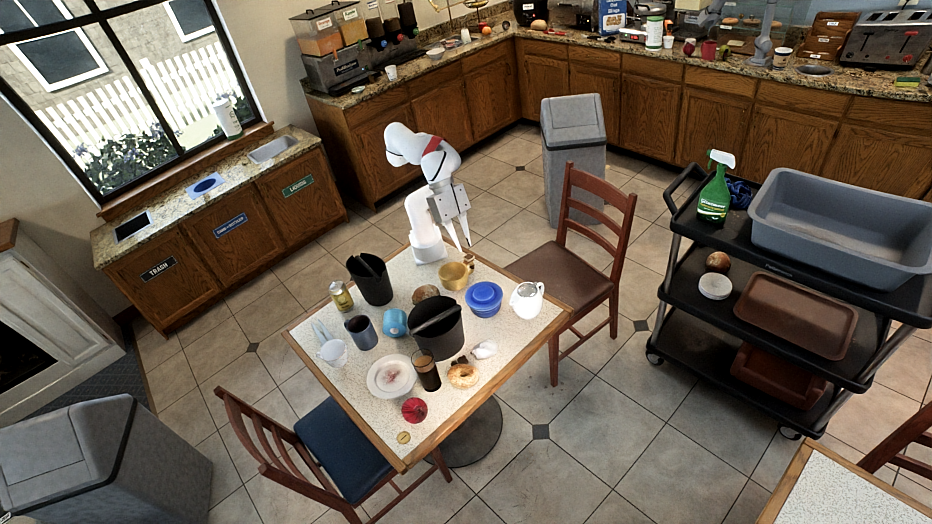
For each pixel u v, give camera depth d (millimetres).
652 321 2269
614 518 1605
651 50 2718
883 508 871
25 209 2340
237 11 2650
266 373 2447
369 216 3439
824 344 1424
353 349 1499
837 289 1162
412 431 1237
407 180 3483
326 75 2953
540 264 2032
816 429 1510
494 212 3201
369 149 3125
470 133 3698
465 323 1503
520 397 2088
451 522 1706
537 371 2179
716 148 2752
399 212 3407
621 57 2931
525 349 1382
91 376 2651
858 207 1311
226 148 3001
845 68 2143
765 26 2212
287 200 2959
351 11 2770
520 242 2913
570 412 1983
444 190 1341
